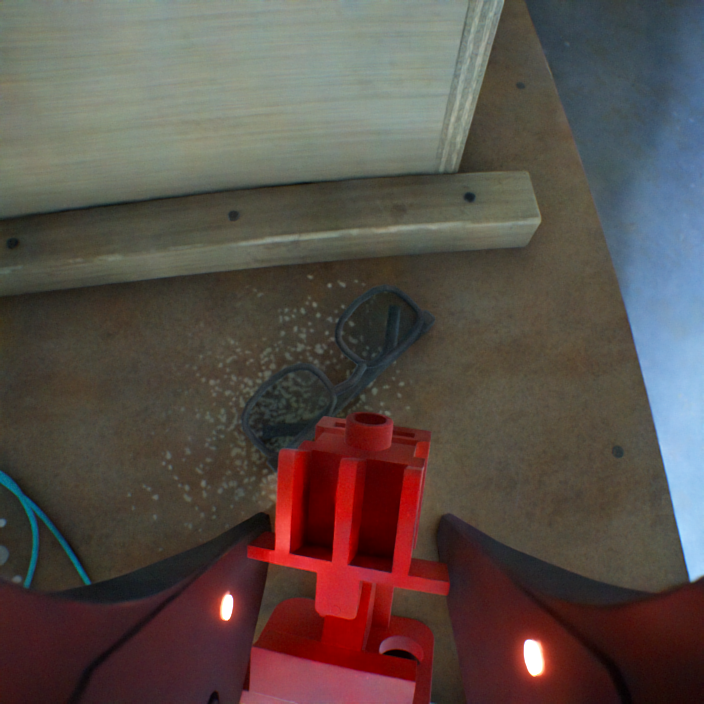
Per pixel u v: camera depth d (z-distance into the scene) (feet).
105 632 0.164
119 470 1.020
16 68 0.728
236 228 1.060
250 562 0.364
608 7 5.563
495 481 1.024
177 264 1.103
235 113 0.883
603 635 0.165
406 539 0.330
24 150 0.892
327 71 0.815
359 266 1.173
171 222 1.065
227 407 1.066
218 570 0.286
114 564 0.960
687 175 4.787
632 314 4.284
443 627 0.934
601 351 1.116
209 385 1.081
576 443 1.050
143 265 1.087
